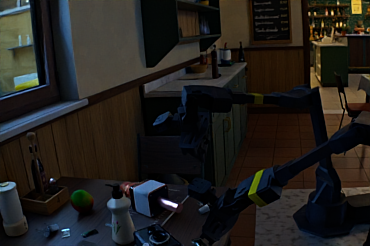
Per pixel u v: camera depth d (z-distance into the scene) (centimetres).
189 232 97.8
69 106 155.9
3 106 130.5
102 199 122.6
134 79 230.7
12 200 96.9
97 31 184.7
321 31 1097.5
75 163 165.9
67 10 158.6
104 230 101.6
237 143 344.6
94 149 183.9
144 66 247.2
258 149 380.9
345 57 689.8
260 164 338.2
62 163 155.6
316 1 1075.6
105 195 125.7
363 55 872.5
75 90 168.8
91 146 180.3
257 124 479.3
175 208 100.6
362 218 99.9
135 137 233.3
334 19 1073.7
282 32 493.3
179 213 109.2
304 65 496.8
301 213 108.7
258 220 109.4
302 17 479.2
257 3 492.4
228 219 78.4
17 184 126.2
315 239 94.9
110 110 200.3
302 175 303.0
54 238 97.6
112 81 202.3
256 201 67.7
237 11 505.5
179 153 172.2
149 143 175.0
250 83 529.1
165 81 276.8
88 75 177.2
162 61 282.1
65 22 160.6
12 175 123.8
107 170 196.3
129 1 221.8
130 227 93.5
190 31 356.6
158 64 273.6
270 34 499.2
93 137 182.4
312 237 96.1
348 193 119.1
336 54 694.0
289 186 284.8
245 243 212.4
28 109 148.4
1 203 95.6
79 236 98.6
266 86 523.0
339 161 324.1
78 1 165.6
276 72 513.0
